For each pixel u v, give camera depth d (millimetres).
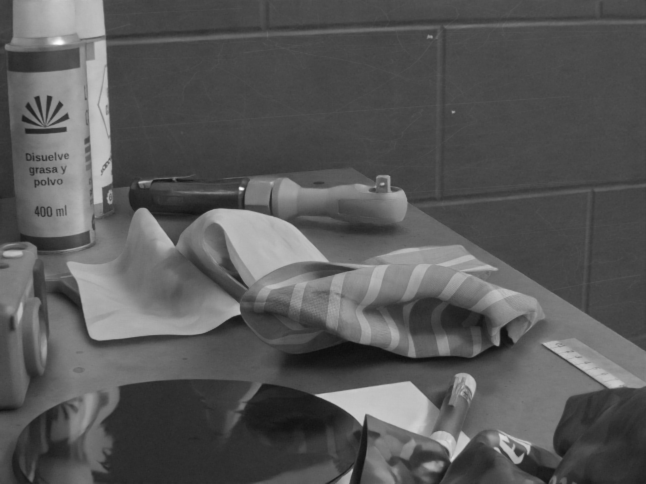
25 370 678
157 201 1054
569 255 1424
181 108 1224
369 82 1282
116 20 1178
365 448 541
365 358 740
